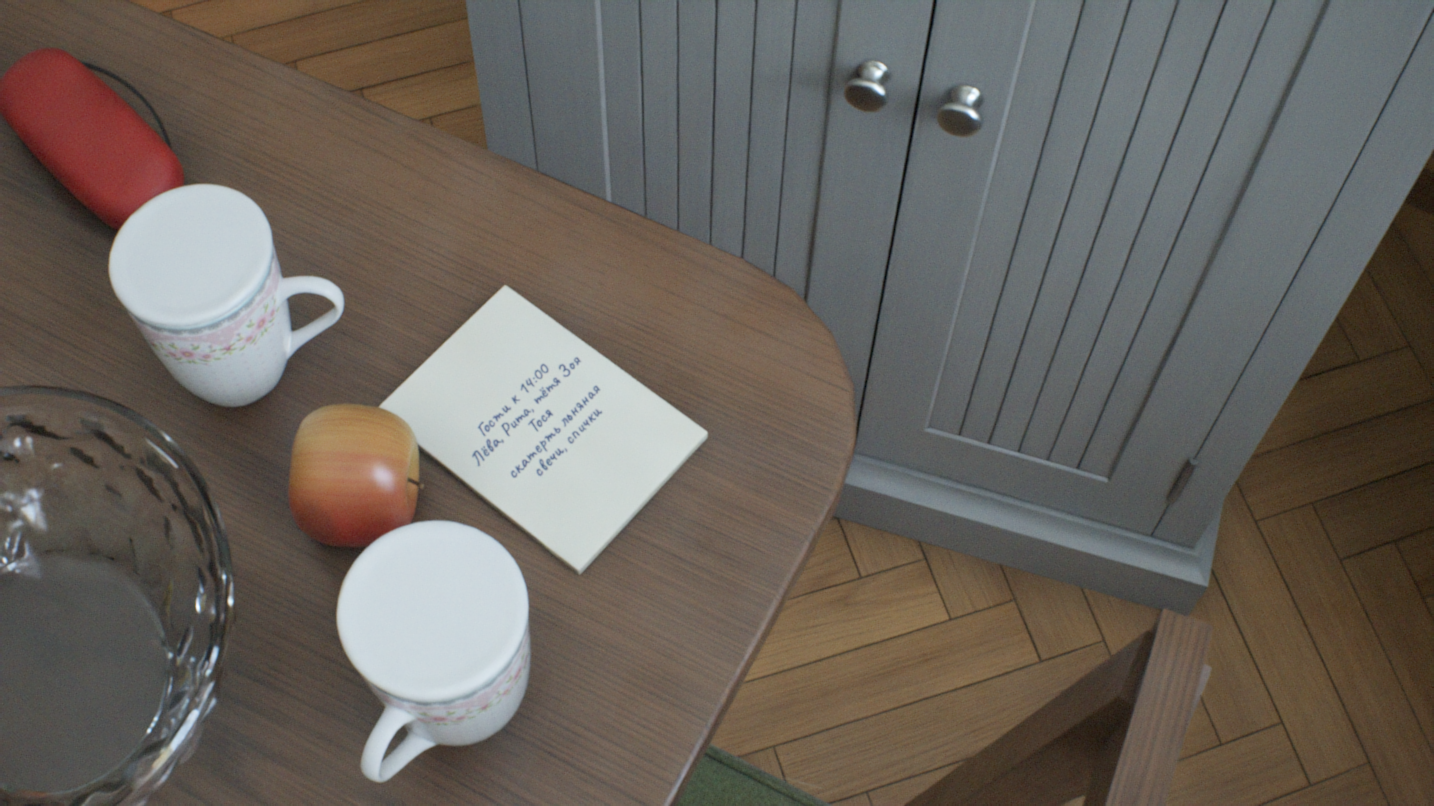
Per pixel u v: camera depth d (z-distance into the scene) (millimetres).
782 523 891
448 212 983
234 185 992
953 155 1221
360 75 1995
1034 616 1674
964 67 1138
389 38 2023
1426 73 1000
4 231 974
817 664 1647
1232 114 1095
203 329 822
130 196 943
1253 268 1220
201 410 917
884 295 1403
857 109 1169
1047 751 730
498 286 959
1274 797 1584
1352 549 1713
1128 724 641
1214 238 1210
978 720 1621
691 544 884
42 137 965
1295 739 1612
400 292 956
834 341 946
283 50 2014
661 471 897
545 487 892
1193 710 657
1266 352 1301
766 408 924
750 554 882
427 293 956
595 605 866
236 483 896
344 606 742
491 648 735
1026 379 1449
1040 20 1080
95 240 972
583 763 826
